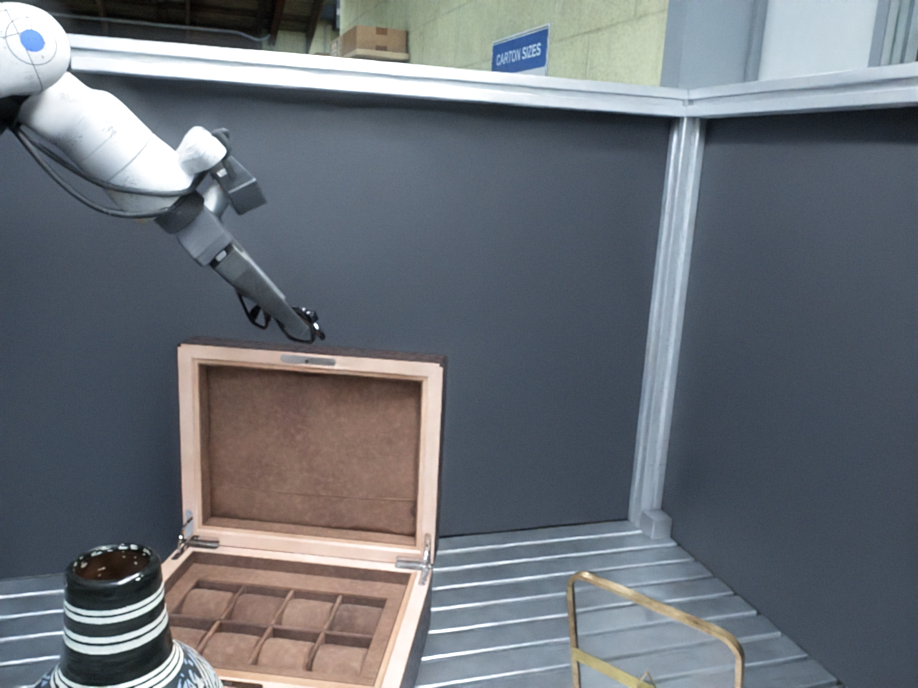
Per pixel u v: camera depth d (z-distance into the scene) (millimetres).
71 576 559
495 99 1100
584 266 1245
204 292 1084
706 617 1093
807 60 1434
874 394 910
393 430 1020
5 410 1045
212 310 1093
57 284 1028
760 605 1110
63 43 661
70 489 1094
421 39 3158
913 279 857
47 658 937
